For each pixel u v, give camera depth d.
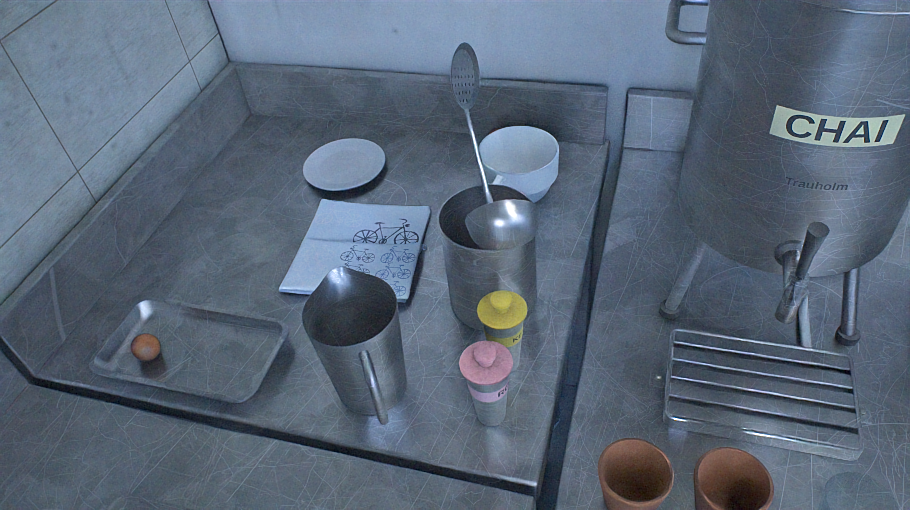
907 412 0.769
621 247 0.987
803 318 0.855
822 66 0.569
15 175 0.887
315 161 1.184
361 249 1.014
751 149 0.656
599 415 0.801
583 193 1.076
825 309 0.877
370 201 1.111
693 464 0.749
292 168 1.192
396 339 0.764
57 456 0.831
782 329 0.862
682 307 0.901
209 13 1.215
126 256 1.055
